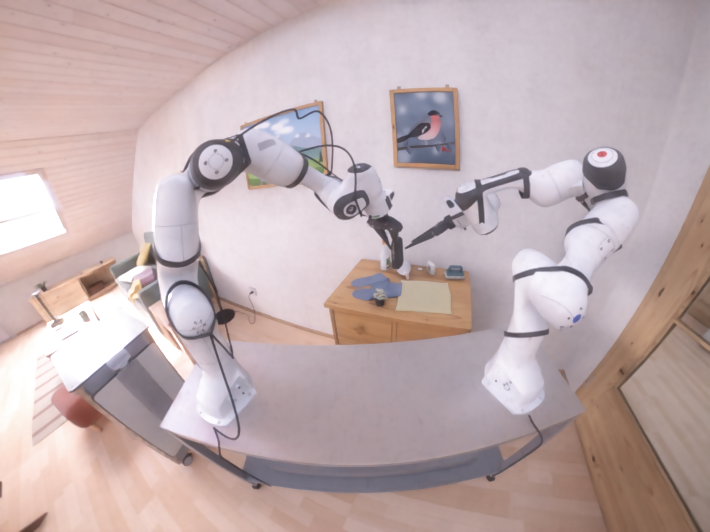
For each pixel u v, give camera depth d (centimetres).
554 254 93.9
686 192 39.8
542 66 58.9
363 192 63.7
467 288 103.6
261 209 158.7
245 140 41.4
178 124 156.3
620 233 28.0
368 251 140.1
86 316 134.5
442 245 120.2
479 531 53.2
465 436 41.7
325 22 82.6
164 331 160.0
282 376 64.4
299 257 164.0
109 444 78.0
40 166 112.7
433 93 85.1
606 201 30.9
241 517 62.8
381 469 69.1
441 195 108.8
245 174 150.5
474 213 61.3
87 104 92.6
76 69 59.0
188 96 137.5
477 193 57.2
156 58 83.2
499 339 69.2
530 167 83.0
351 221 135.5
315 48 92.3
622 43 39.0
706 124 29.2
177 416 46.0
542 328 42.3
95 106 100.2
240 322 210.9
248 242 180.2
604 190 31.5
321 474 71.8
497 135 83.6
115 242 304.4
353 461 39.9
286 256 168.9
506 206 96.7
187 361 158.0
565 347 109.8
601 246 30.3
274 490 77.6
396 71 86.7
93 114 109.3
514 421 41.5
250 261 189.8
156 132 175.2
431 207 113.7
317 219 143.9
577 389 92.8
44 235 162.8
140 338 71.2
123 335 67.8
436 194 109.6
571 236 36.0
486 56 67.3
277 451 41.7
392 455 40.6
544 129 71.9
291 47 95.4
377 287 111.1
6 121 60.0
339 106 105.9
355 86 97.6
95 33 46.5
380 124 103.6
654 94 40.9
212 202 179.1
